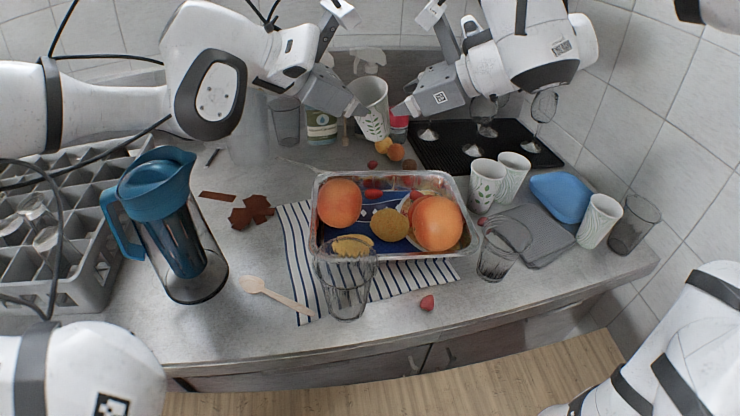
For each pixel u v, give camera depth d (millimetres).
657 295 659
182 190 427
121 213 685
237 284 567
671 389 190
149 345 457
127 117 385
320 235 639
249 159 871
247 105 918
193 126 356
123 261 581
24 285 396
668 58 559
